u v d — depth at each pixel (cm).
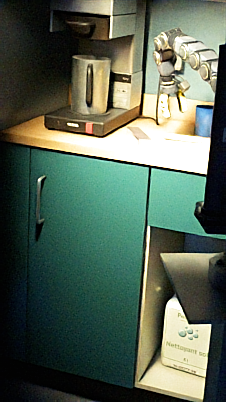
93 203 196.7
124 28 203.1
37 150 197.5
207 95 229.5
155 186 189.7
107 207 195.7
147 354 216.8
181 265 164.0
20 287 211.7
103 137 202.1
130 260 198.0
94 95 205.5
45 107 227.0
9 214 205.9
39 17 212.7
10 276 211.7
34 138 195.9
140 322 204.9
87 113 206.9
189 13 224.1
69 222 200.6
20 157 199.8
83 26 191.8
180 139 204.7
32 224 204.5
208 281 156.7
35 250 206.6
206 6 221.9
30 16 206.9
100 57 213.1
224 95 136.7
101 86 205.7
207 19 222.9
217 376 158.8
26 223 205.0
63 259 204.5
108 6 191.4
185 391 208.5
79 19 196.8
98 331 207.5
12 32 197.9
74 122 201.5
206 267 164.1
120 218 195.4
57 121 202.9
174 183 187.8
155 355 226.7
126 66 216.9
